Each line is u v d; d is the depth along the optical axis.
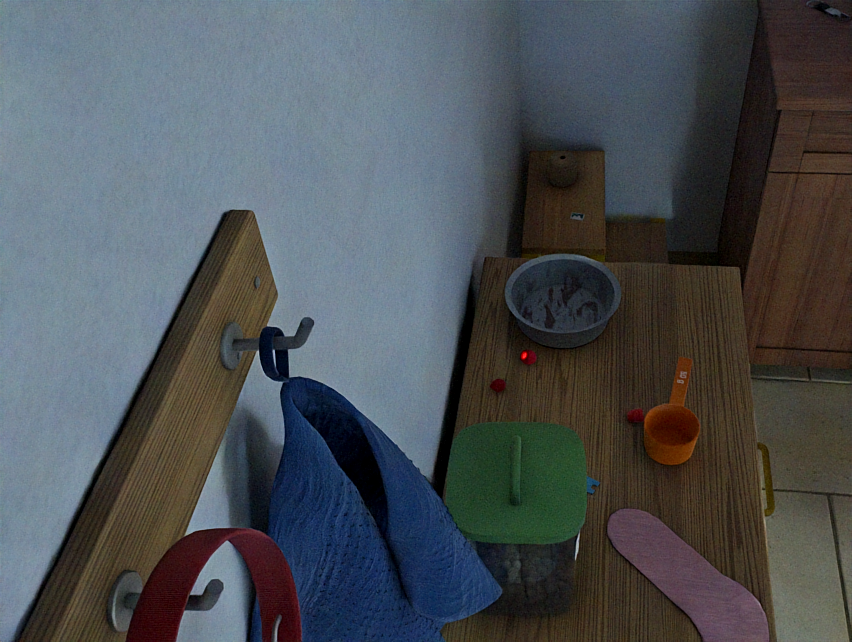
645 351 1.400
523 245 2.115
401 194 0.990
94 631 0.374
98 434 0.404
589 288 1.488
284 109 0.616
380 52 0.866
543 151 2.362
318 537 0.568
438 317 1.267
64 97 0.365
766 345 2.214
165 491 0.431
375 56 0.848
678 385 1.289
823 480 2.142
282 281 0.630
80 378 0.387
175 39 0.456
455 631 1.112
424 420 1.202
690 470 1.245
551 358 1.405
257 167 0.573
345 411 0.565
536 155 2.352
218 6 0.504
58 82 0.361
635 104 2.288
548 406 1.341
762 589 1.119
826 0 1.937
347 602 0.617
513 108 2.141
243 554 0.471
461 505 0.997
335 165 0.740
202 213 0.497
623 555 1.162
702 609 1.104
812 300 2.089
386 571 0.617
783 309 2.121
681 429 1.284
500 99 1.869
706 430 1.289
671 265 1.527
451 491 1.010
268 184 0.594
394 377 1.005
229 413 0.503
